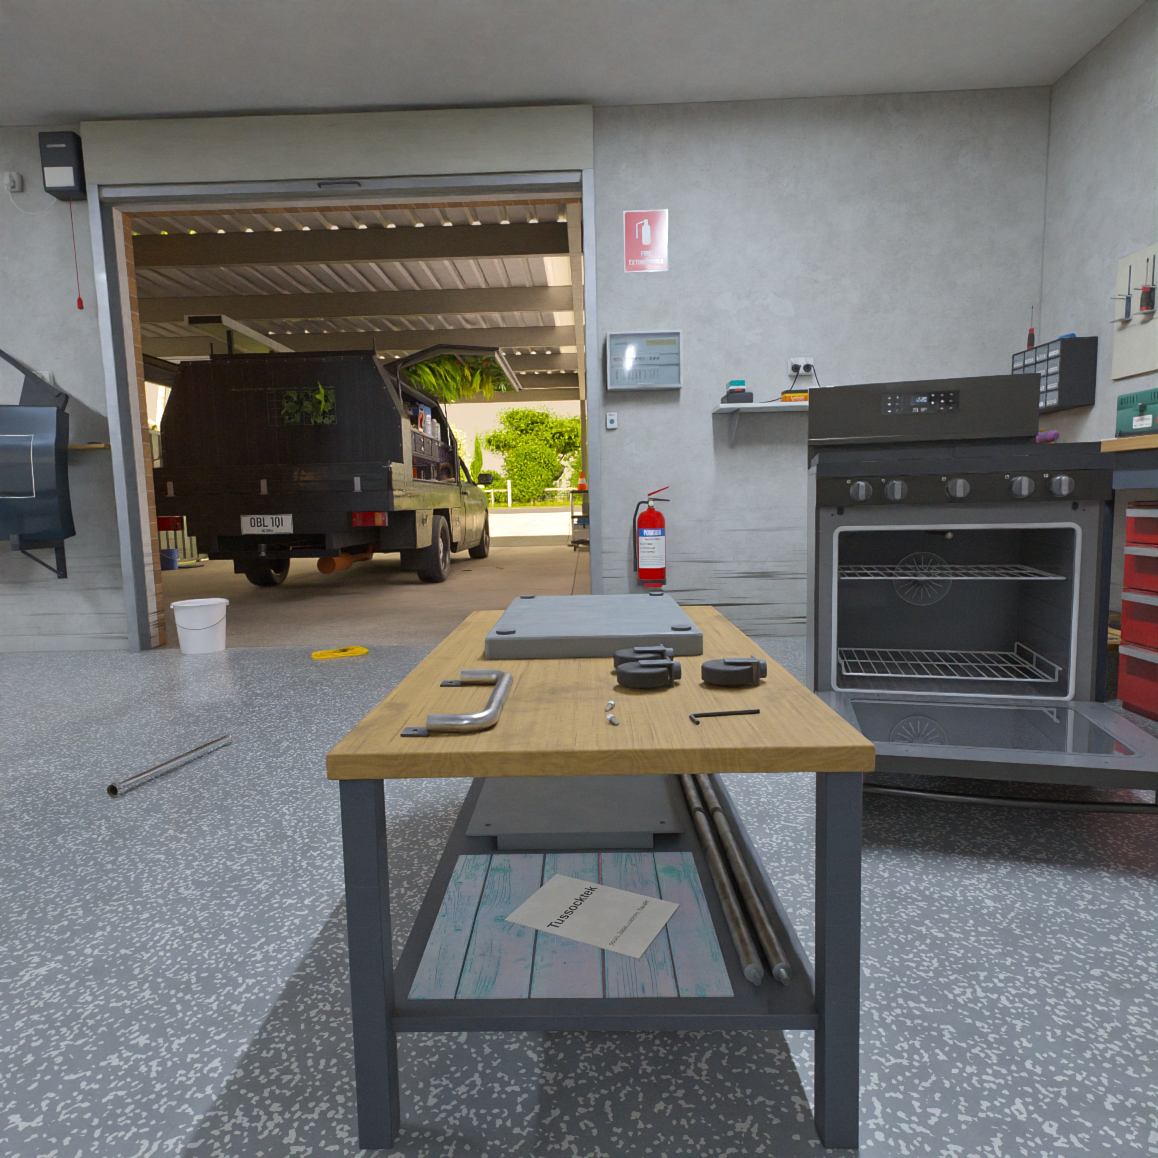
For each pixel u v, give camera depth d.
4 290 4.003
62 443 3.837
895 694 2.087
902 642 2.528
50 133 3.788
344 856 0.865
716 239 3.888
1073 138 3.614
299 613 5.457
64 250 3.974
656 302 3.928
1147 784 1.488
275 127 3.782
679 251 3.899
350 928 0.874
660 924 1.080
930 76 3.657
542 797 1.483
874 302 3.902
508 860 1.286
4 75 3.472
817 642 2.168
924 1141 0.897
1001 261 3.867
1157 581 2.413
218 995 1.196
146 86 3.575
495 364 6.480
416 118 3.761
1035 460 1.939
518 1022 0.903
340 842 1.723
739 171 3.851
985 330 3.904
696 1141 0.903
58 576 4.153
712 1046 1.056
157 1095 0.998
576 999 0.929
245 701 3.005
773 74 3.595
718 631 1.546
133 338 4.092
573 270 5.464
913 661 2.473
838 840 0.849
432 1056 1.051
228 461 5.865
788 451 3.993
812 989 0.938
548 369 9.562
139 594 4.155
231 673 3.523
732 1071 1.010
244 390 5.805
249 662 3.764
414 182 3.809
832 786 0.842
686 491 4.028
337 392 5.789
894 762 1.605
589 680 1.154
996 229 3.851
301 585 7.411
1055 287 3.764
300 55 3.353
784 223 3.872
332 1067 1.036
